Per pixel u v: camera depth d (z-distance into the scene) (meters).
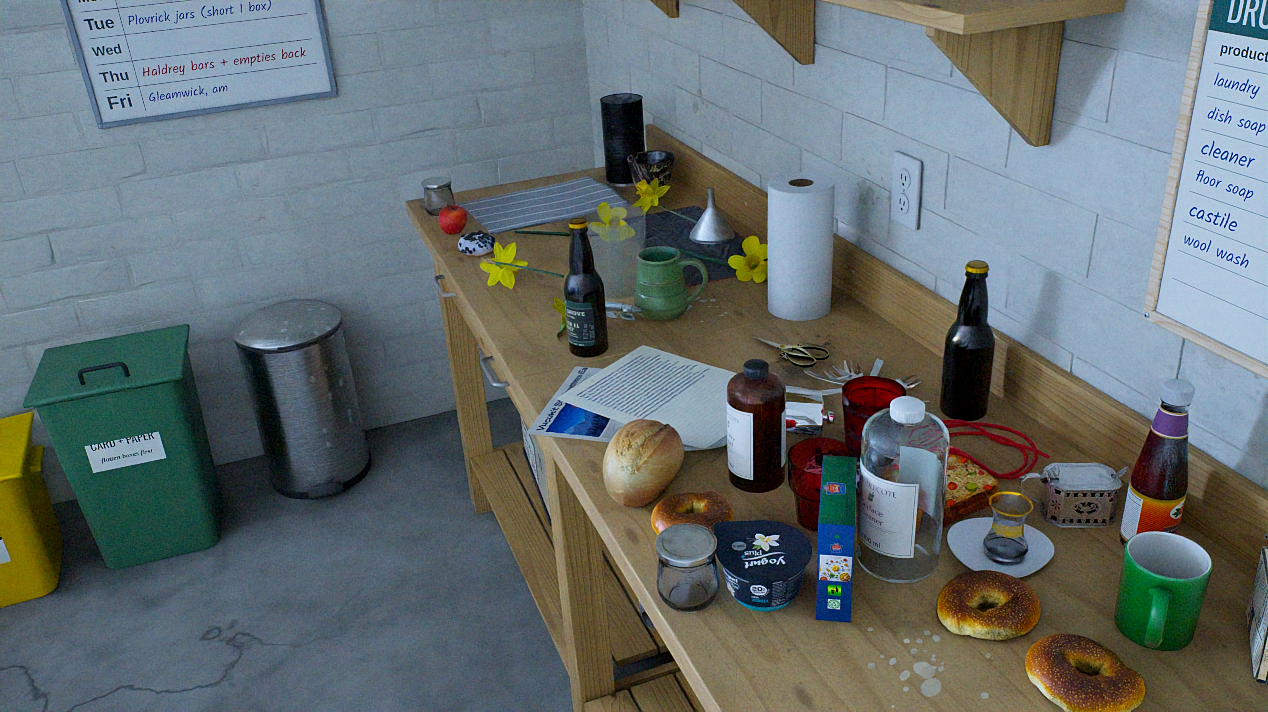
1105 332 1.326
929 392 1.551
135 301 2.863
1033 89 1.298
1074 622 1.105
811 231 1.719
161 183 2.764
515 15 2.924
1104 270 1.304
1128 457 1.306
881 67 1.661
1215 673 1.031
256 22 2.680
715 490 1.360
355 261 3.042
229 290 2.944
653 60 2.561
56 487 2.995
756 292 1.909
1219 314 1.143
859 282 1.828
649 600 1.184
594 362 1.701
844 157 1.824
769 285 1.808
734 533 1.177
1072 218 1.338
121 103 2.643
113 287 2.827
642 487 1.310
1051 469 1.262
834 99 1.814
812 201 1.695
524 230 2.198
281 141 2.831
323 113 2.845
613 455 1.328
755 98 2.094
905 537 1.144
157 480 2.638
